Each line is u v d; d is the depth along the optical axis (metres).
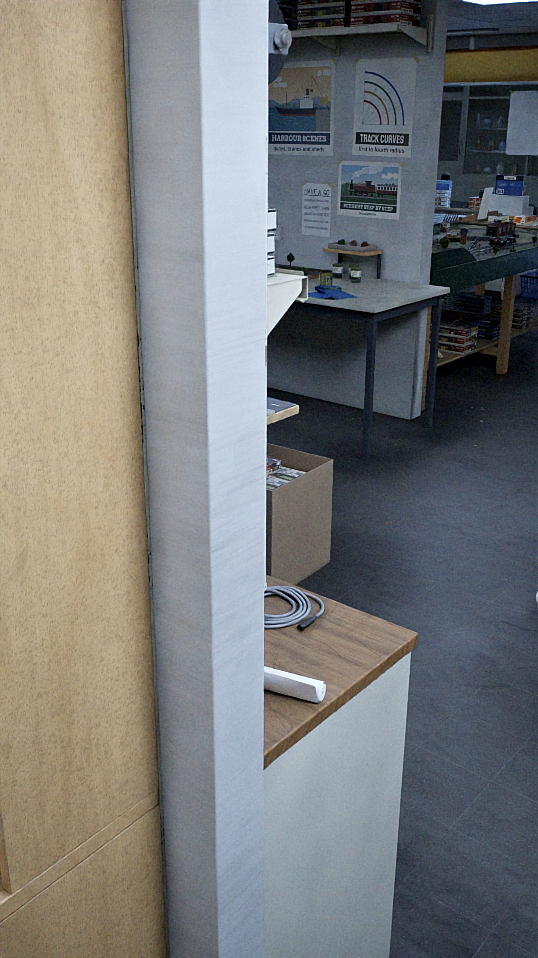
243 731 1.214
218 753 1.180
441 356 6.000
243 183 0.965
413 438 5.102
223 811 1.222
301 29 4.877
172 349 1.015
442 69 4.789
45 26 0.853
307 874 1.501
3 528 0.952
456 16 7.459
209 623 1.107
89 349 0.985
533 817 2.345
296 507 3.377
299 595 1.718
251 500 1.107
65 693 1.080
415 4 4.587
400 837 2.277
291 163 5.431
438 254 5.212
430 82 4.746
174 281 0.983
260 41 0.935
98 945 1.243
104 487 1.050
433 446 4.980
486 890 2.123
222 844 1.240
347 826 1.576
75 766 1.123
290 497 3.328
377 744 1.592
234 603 1.130
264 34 0.937
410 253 5.099
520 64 8.999
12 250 0.882
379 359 5.427
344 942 1.682
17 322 0.906
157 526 1.118
